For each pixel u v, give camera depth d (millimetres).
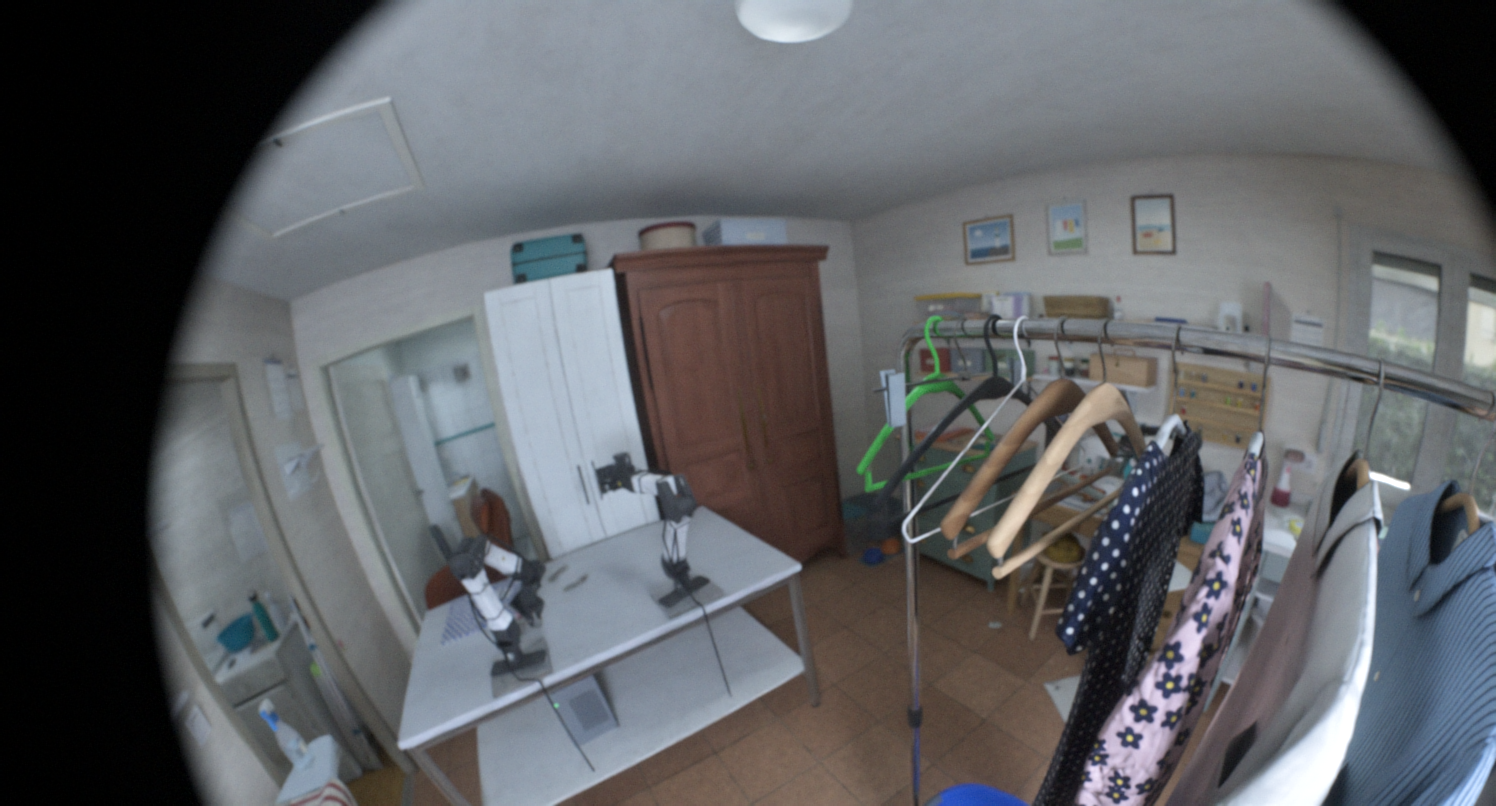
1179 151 1341
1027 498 382
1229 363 1615
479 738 1512
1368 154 698
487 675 1159
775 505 2782
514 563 1211
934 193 2434
